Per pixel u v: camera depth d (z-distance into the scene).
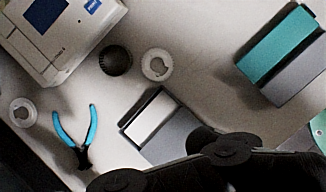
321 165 0.080
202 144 0.126
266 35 0.448
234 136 0.122
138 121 0.509
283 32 0.443
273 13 0.460
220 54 0.481
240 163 0.084
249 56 0.456
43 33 0.452
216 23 0.475
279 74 0.453
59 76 0.481
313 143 1.240
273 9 0.459
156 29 0.490
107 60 0.510
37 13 0.449
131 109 0.517
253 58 0.455
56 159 0.553
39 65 0.461
